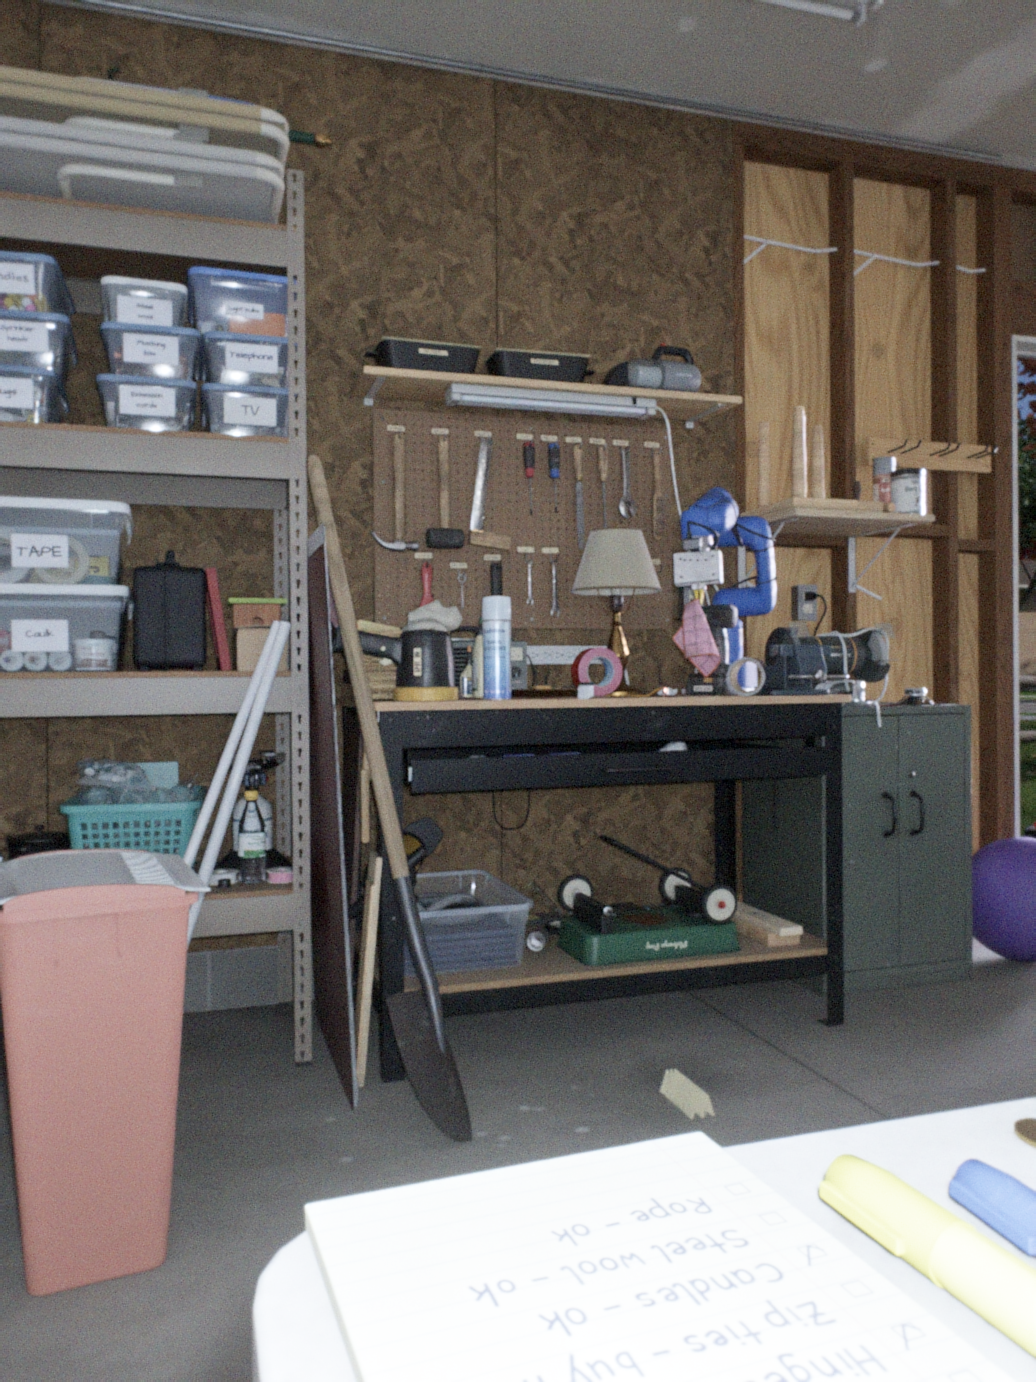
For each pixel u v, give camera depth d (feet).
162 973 5.080
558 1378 0.718
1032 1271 0.791
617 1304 0.802
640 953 8.273
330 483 9.496
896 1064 7.785
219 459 7.668
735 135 10.734
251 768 8.468
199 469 7.625
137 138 6.955
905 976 9.682
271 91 9.330
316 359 9.456
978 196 11.937
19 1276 5.116
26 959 4.813
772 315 11.190
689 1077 7.566
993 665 11.785
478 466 9.705
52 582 7.491
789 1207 0.945
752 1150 1.109
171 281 8.789
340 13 8.963
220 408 8.432
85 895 4.879
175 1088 5.175
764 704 8.442
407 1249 0.881
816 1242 0.887
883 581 11.620
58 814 8.815
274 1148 6.481
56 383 7.580
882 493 10.494
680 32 9.268
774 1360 0.735
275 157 7.649
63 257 8.270
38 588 7.343
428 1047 6.587
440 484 9.554
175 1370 4.411
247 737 7.593
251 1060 7.978
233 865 8.435
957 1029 8.536
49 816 8.794
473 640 9.500
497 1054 8.061
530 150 10.066
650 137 10.446
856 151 11.173
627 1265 0.855
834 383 11.323
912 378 11.730
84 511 7.780
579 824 10.234
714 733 8.306
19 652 7.399
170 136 7.160
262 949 9.316
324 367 9.477
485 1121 6.850
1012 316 11.799
